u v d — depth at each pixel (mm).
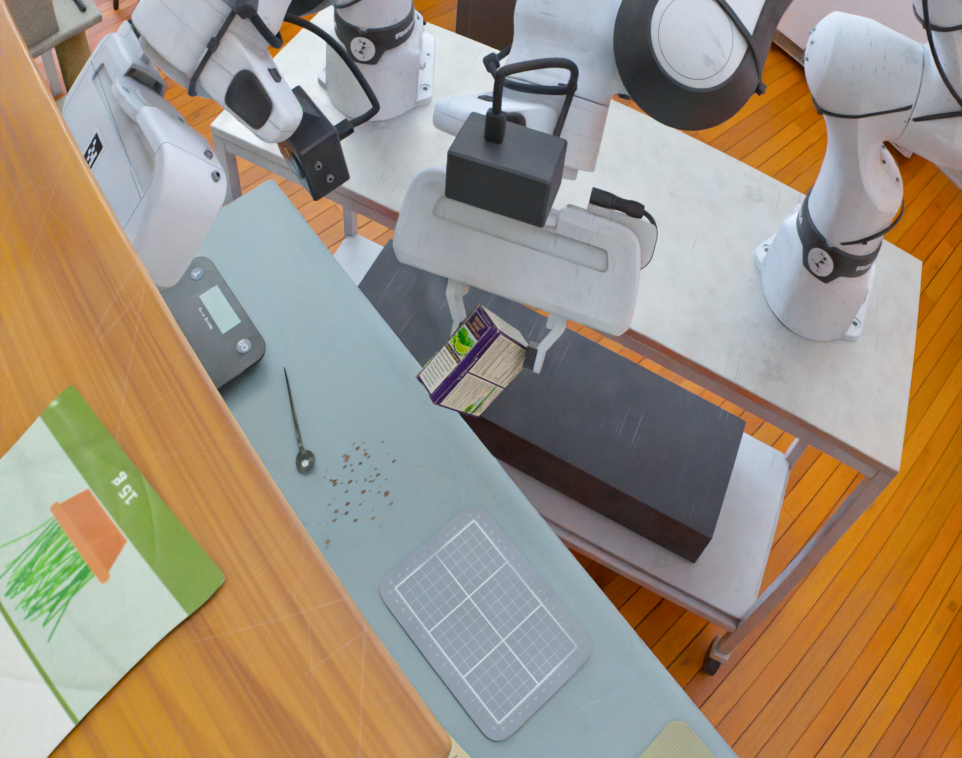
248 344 854
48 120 302
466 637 734
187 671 200
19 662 191
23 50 326
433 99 1220
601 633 747
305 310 909
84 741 186
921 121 772
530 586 765
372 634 211
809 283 999
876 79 770
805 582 1689
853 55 774
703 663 1573
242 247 949
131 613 204
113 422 235
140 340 251
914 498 1822
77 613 201
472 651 728
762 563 1469
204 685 198
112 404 238
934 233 2315
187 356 249
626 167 1178
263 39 474
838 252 940
